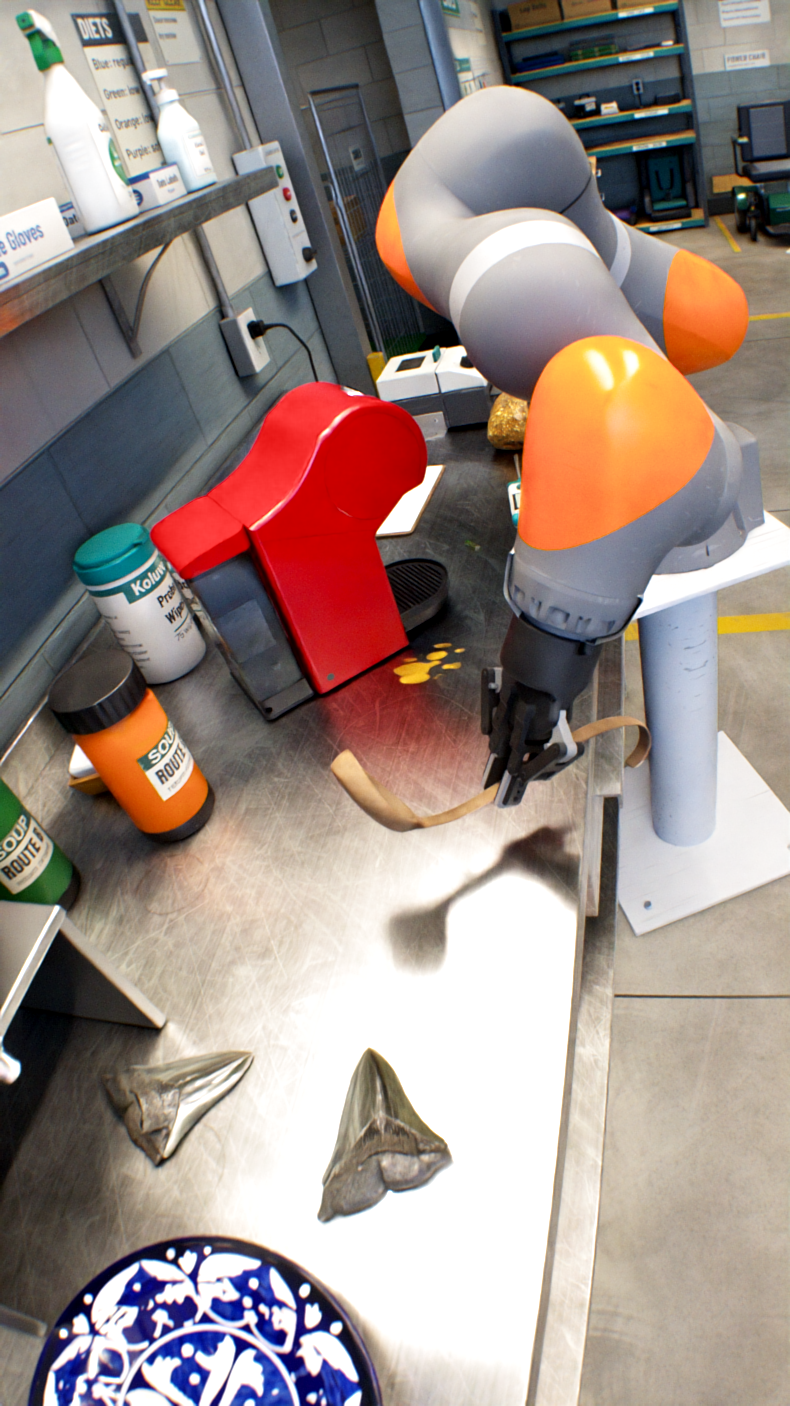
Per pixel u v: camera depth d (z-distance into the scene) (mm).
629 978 1529
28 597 995
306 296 1872
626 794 1863
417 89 3389
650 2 4877
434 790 791
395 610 944
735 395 3369
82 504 1101
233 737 936
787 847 1631
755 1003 1418
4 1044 678
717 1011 1428
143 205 967
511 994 607
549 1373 897
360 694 936
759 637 2166
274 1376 421
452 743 835
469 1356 420
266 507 813
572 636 589
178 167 1015
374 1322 447
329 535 850
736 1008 1422
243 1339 442
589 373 486
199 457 1403
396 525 1219
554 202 712
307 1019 633
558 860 691
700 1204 1181
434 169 674
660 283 887
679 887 1639
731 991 1450
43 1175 571
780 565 1157
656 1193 1215
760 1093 1291
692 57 5383
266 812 827
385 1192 513
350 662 946
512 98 641
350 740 879
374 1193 502
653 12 4891
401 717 887
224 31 1474
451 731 849
